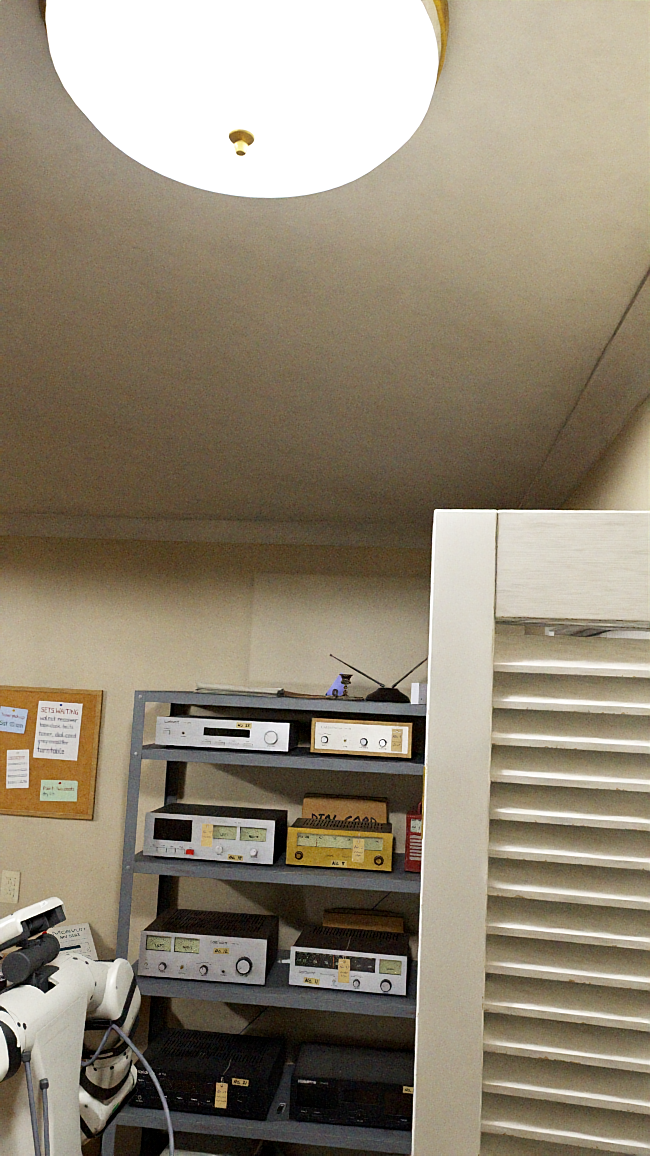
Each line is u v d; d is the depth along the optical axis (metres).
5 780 3.254
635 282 1.247
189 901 3.147
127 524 3.305
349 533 3.225
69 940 3.081
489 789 0.697
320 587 3.233
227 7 0.661
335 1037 3.043
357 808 2.997
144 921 3.155
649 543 0.694
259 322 1.448
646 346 1.406
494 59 0.822
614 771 0.687
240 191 0.898
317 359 1.600
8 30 0.815
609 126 0.910
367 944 2.767
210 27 0.675
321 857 2.724
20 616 3.335
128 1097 1.763
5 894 3.209
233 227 1.149
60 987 1.414
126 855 2.716
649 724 0.693
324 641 3.208
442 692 0.713
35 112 0.932
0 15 0.796
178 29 0.679
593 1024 0.663
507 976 0.693
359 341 1.508
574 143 0.941
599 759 0.697
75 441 2.244
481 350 1.522
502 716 0.717
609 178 1.001
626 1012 0.663
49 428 2.136
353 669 2.919
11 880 3.213
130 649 3.277
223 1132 2.594
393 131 0.808
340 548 3.243
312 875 2.656
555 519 0.712
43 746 3.251
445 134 0.936
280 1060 2.864
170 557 3.303
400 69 0.734
